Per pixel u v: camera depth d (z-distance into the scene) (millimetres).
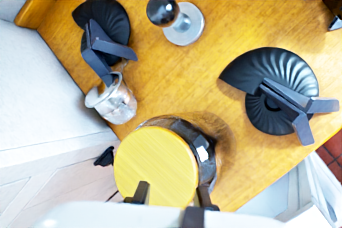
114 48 399
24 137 318
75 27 476
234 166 391
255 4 366
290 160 363
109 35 430
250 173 383
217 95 393
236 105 385
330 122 342
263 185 377
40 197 424
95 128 435
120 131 455
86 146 390
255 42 370
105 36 420
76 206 110
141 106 438
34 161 311
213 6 387
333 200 1014
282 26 356
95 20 437
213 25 389
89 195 654
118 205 114
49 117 374
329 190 1018
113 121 411
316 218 329
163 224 101
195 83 404
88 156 425
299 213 337
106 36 422
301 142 325
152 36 424
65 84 460
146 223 100
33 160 307
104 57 438
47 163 340
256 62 356
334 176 1030
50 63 470
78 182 502
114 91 377
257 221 111
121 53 409
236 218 112
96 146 414
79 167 438
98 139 421
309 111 293
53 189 436
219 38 387
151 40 425
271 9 359
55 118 382
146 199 166
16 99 351
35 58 447
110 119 407
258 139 376
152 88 429
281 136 365
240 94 382
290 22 352
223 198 399
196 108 406
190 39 391
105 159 462
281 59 345
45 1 471
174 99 417
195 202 181
